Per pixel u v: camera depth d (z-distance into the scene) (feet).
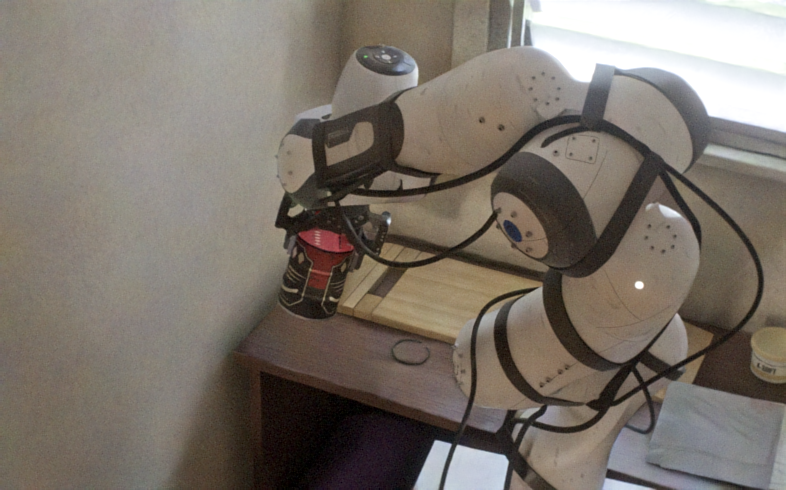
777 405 6.643
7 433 5.573
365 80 5.223
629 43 6.991
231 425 7.456
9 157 5.136
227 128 6.587
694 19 6.655
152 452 6.724
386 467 7.884
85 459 6.172
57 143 5.385
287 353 6.995
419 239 7.909
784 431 6.543
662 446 6.457
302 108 7.267
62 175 5.469
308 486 7.777
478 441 6.658
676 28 6.719
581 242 3.988
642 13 6.750
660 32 7.055
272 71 6.857
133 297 6.195
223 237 6.829
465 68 4.364
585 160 3.961
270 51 6.785
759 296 4.512
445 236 7.823
